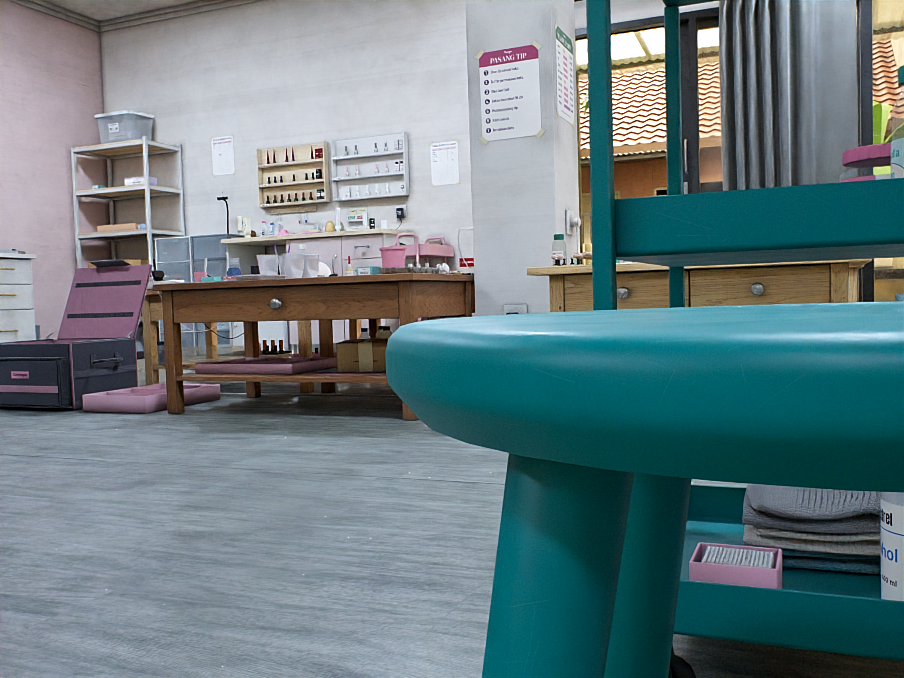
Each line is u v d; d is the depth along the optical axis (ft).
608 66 2.366
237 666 2.875
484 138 9.585
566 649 0.762
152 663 2.921
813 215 2.234
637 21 17.834
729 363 0.520
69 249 22.479
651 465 0.579
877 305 1.100
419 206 20.070
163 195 22.981
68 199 22.464
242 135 21.883
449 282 9.474
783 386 0.505
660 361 0.544
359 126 20.562
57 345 10.393
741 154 16.887
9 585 3.804
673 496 1.231
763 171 17.033
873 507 2.828
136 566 4.026
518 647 0.769
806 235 2.244
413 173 20.080
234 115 21.943
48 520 4.965
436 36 19.654
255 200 21.844
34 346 10.544
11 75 20.912
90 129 23.163
